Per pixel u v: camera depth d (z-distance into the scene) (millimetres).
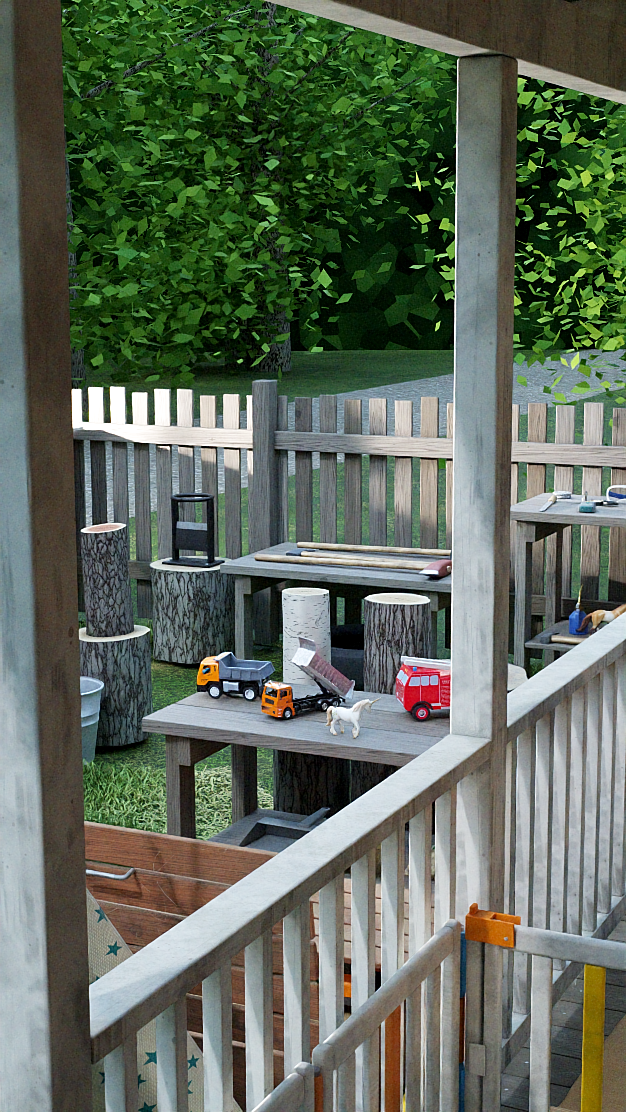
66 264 1862
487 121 3089
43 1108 1964
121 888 3400
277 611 7987
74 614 1927
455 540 3248
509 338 3201
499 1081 3148
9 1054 1974
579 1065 3817
